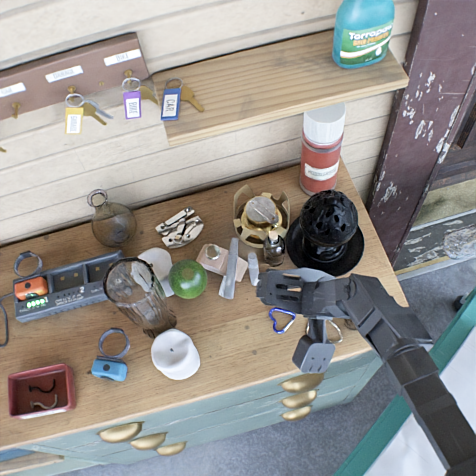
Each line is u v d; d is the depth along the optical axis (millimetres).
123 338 906
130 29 667
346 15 631
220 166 997
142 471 1583
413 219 1384
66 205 973
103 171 915
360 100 933
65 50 666
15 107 689
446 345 1475
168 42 699
